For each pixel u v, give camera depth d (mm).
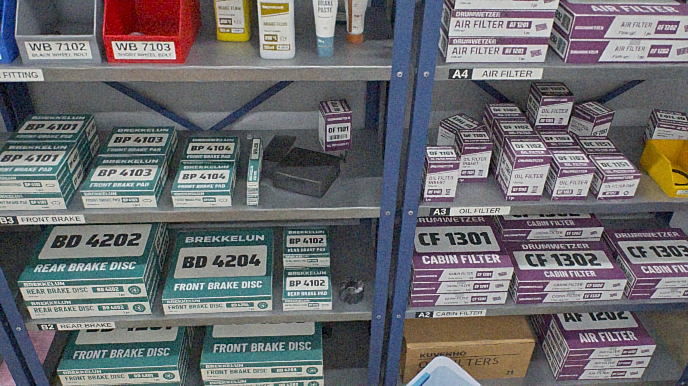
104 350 1739
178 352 1740
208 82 1624
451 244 1640
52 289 1495
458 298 1619
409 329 1809
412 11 1131
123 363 1702
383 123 1737
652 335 2040
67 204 1364
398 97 1234
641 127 1777
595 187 1457
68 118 1518
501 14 1165
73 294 1511
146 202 1364
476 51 1206
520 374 1871
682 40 1224
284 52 1201
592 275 1632
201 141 1540
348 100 1686
